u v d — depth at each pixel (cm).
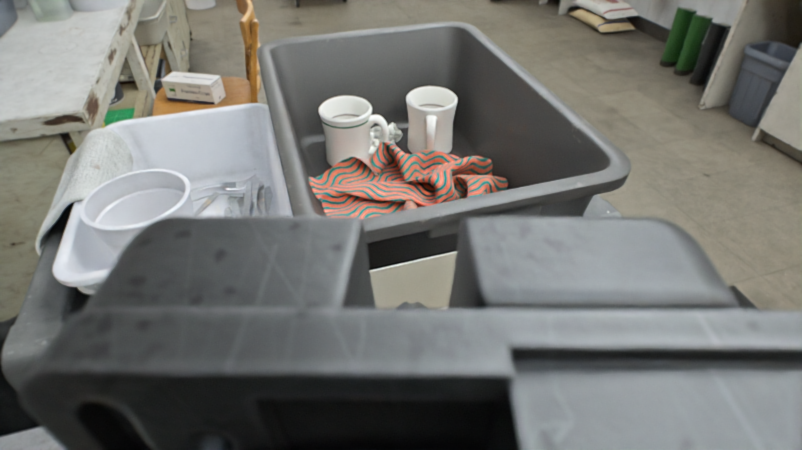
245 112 78.0
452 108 81.5
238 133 79.5
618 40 369.4
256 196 74.9
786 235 196.5
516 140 74.0
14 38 148.1
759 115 258.4
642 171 232.5
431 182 74.0
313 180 79.0
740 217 205.5
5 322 74.3
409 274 49.9
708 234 197.2
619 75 319.2
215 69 330.0
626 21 383.3
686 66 313.8
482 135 84.2
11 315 141.1
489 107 80.7
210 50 357.3
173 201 61.6
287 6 440.6
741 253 188.5
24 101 114.8
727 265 183.5
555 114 64.1
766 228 199.9
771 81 245.6
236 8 436.3
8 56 136.8
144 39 230.7
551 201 51.1
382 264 53.6
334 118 84.2
